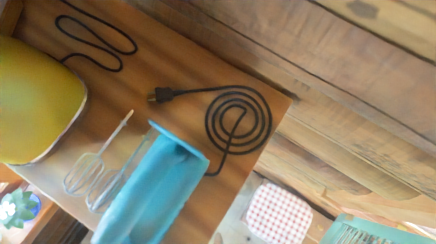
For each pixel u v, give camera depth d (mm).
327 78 309
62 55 423
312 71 313
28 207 901
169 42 429
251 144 383
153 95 404
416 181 417
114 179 346
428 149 316
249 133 381
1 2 398
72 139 384
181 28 442
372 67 259
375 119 330
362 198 668
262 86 408
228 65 418
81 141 384
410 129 305
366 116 339
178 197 292
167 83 409
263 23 291
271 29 292
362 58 257
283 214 1296
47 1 451
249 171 372
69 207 358
